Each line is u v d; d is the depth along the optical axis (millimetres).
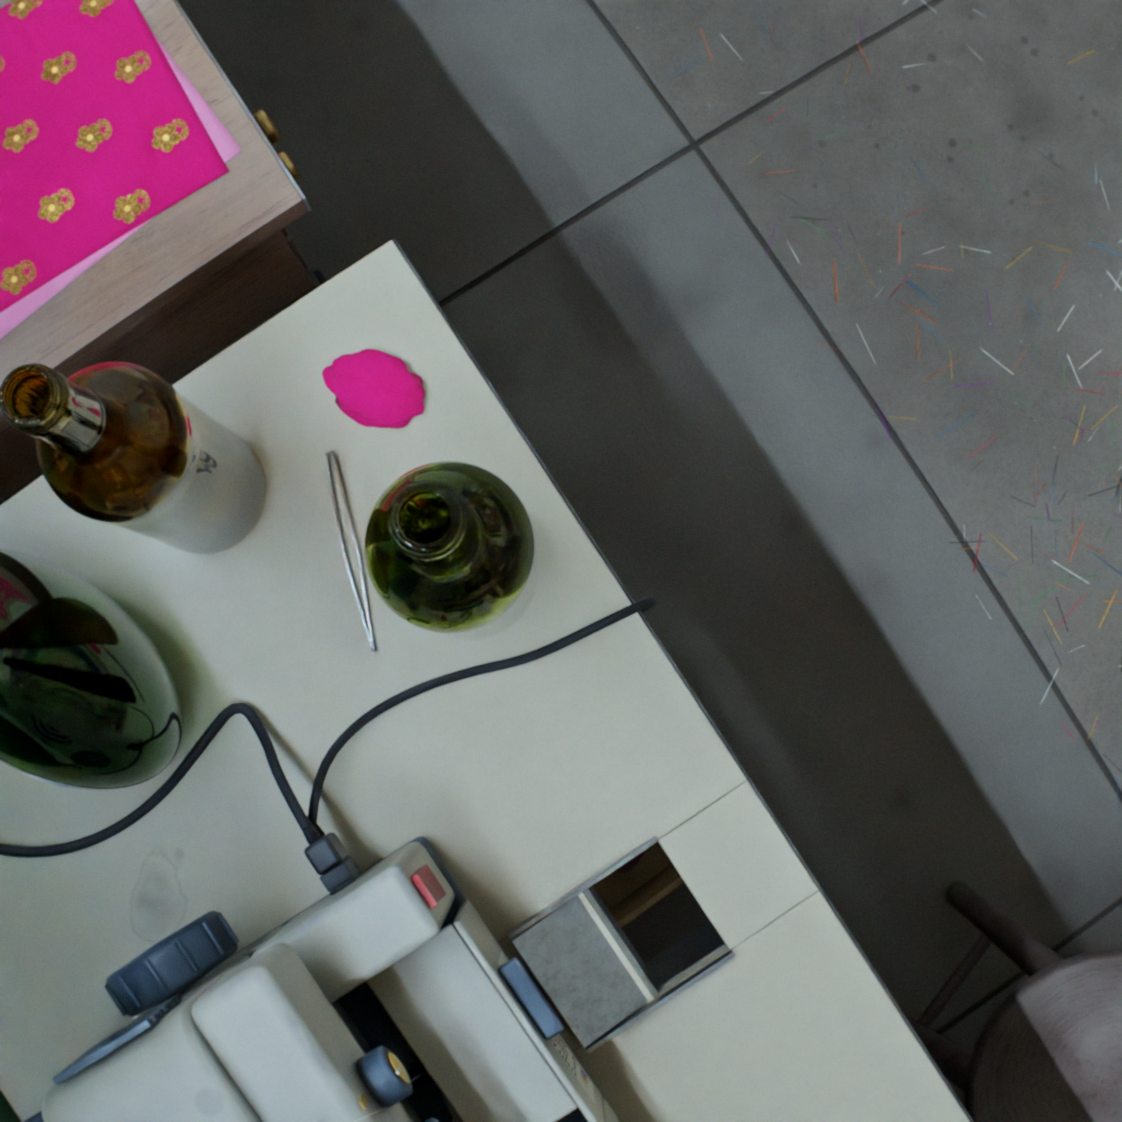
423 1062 808
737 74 1727
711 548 1693
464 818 920
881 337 1708
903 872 1671
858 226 1717
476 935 834
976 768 1679
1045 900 1669
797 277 1712
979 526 1696
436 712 924
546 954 904
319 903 859
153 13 952
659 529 1694
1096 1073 1216
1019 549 1694
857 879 1671
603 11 1732
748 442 1700
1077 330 1710
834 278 1713
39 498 931
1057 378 1706
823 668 1685
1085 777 1678
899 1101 909
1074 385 1706
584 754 923
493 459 933
